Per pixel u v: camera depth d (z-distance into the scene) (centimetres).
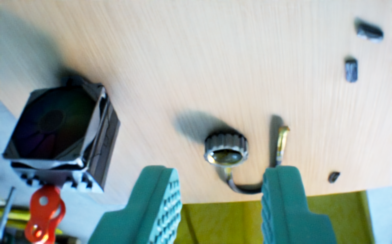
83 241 403.2
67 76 44.4
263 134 51.3
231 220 88.7
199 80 43.3
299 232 6.6
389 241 341.8
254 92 44.2
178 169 61.7
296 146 53.1
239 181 63.6
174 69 42.1
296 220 7.0
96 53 40.8
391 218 282.2
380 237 327.8
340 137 50.2
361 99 43.0
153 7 34.9
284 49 37.9
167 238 8.6
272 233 7.0
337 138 50.5
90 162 36.7
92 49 40.2
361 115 45.6
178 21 36.2
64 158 33.8
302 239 6.4
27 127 38.8
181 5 34.5
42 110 40.5
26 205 325.6
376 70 38.4
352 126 47.8
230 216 89.9
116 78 44.2
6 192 305.0
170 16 35.7
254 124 49.5
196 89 44.7
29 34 38.5
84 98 40.1
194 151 56.5
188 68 41.8
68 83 42.2
